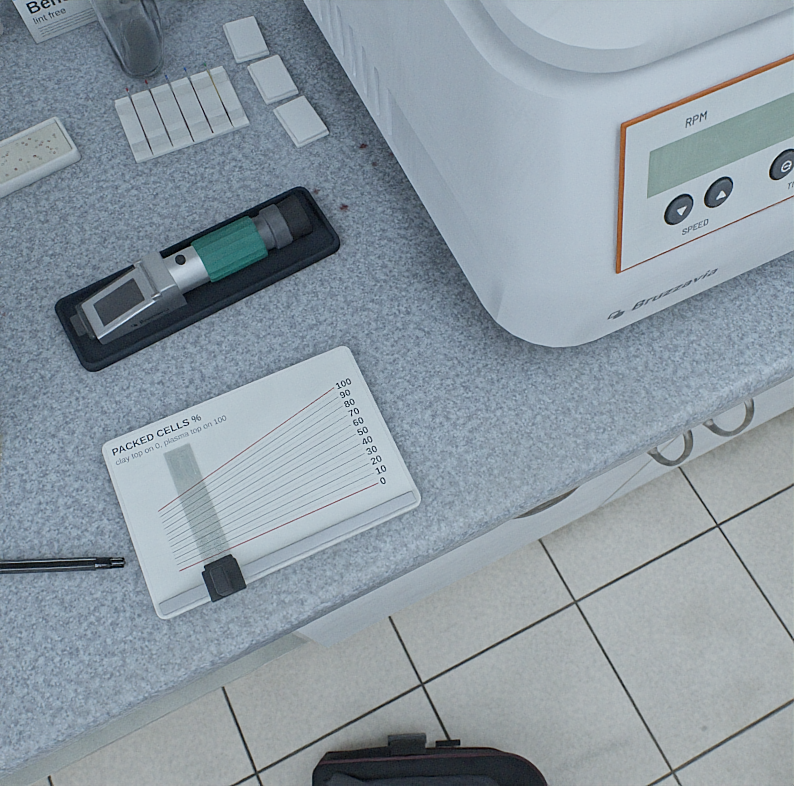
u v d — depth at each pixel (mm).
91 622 473
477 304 553
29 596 478
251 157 600
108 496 501
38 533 493
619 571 1368
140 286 530
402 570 494
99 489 503
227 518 489
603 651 1320
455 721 1278
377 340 543
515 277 421
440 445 515
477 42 347
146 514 490
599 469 517
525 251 403
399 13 413
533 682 1300
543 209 380
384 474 500
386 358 538
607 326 459
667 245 405
